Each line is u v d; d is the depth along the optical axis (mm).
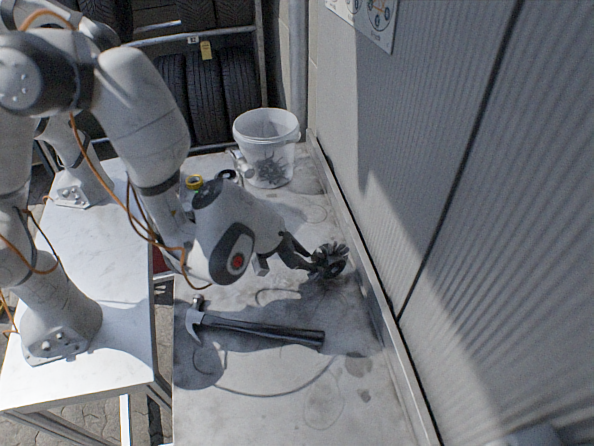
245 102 2244
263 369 733
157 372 743
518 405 375
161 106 438
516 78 315
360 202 916
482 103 383
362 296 847
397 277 737
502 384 406
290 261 712
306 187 1136
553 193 297
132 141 437
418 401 609
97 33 647
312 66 1289
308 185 1143
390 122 651
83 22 652
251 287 880
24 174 493
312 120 1452
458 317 507
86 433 938
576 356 287
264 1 2279
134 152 447
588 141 251
